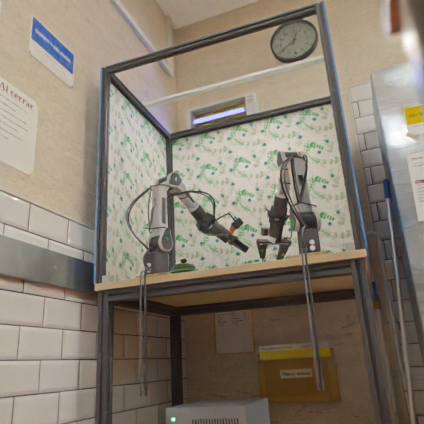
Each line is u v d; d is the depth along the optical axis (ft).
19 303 4.566
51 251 5.034
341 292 6.404
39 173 5.220
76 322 5.358
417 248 5.749
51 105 5.646
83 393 5.261
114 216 6.119
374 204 7.629
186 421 4.958
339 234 6.825
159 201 5.666
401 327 6.138
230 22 9.965
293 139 7.555
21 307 4.582
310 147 7.406
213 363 7.891
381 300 7.175
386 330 7.024
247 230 7.361
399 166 6.132
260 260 5.377
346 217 6.864
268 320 7.751
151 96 8.608
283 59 9.024
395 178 6.106
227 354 7.845
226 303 6.944
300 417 7.121
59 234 5.335
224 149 7.962
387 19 1.305
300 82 8.869
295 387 7.173
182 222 7.824
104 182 5.826
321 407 7.051
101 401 5.013
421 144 6.108
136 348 6.527
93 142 6.415
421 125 6.173
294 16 5.574
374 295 7.025
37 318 4.766
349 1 8.988
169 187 5.855
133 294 5.233
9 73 5.028
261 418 5.333
